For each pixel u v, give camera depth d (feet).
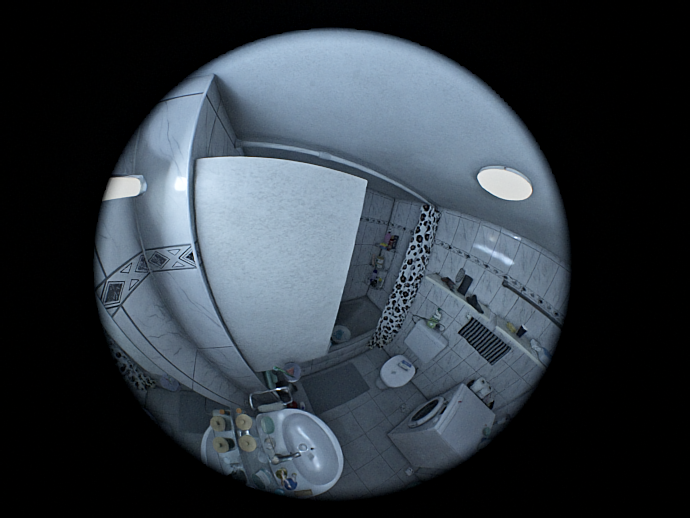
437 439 0.962
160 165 0.264
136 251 0.309
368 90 0.407
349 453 1.775
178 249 0.542
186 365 0.590
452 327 3.312
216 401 0.729
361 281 6.707
